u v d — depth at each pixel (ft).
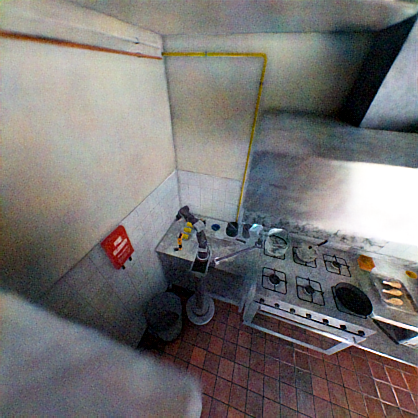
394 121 2.697
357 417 4.832
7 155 1.889
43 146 2.186
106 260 3.653
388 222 1.951
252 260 5.441
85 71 2.482
